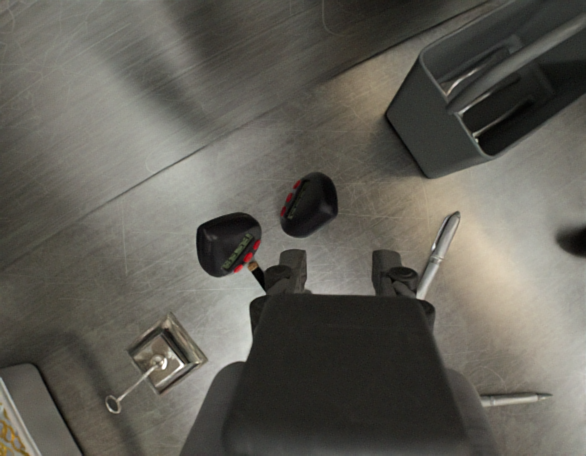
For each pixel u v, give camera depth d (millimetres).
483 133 361
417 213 360
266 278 150
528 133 249
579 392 355
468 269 359
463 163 278
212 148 359
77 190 290
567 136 368
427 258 358
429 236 359
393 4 276
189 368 340
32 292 349
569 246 362
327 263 356
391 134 363
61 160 233
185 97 250
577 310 359
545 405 354
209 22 188
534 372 355
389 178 361
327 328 60
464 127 248
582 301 360
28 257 350
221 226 286
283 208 331
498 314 357
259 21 211
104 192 326
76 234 352
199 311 352
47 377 345
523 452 351
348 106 364
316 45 280
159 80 214
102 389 346
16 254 337
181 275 353
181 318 351
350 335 57
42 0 118
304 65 303
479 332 356
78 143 227
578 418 354
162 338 329
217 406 70
